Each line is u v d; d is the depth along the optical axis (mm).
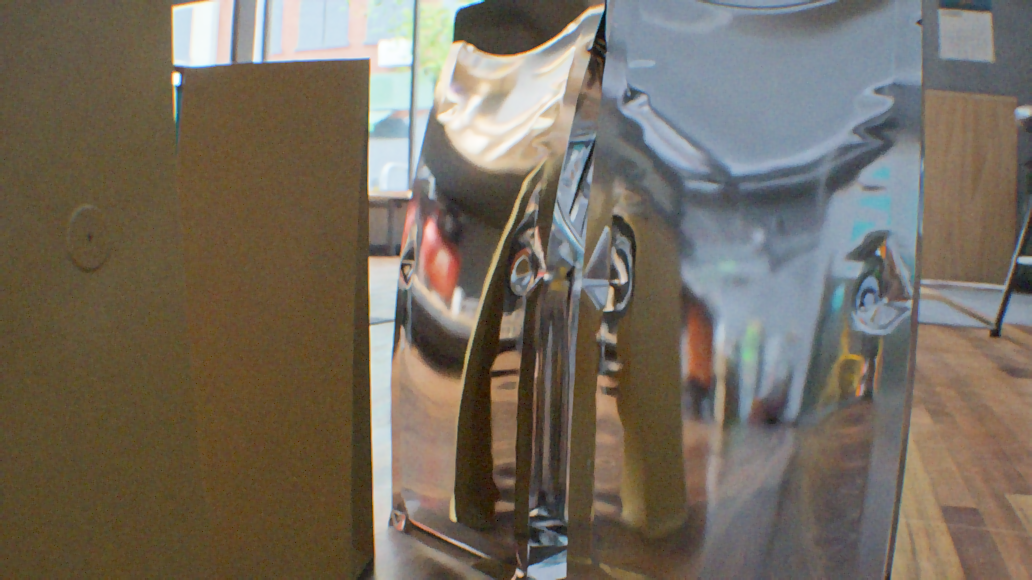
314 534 466
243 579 467
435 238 528
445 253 516
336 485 465
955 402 1108
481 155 509
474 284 494
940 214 5471
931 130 5404
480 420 493
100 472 270
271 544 467
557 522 501
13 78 231
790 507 356
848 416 347
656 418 377
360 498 508
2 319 232
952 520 617
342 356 460
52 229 251
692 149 375
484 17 540
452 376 505
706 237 367
